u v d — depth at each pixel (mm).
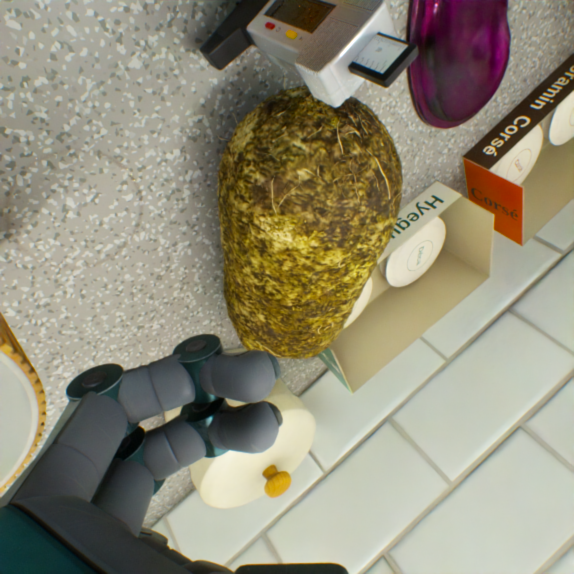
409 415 418
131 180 244
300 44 172
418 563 358
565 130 428
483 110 376
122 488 120
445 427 401
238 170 218
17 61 188
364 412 434
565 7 360
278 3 191
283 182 205
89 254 254
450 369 425
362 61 161
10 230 224
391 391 434
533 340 411
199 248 294
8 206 217
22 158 209
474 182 409
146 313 300
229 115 254
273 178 207
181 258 291
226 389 126
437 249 422
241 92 250
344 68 163
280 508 417
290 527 406
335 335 287
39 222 230
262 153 210
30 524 68
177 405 133
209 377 129
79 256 252
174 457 133
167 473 134
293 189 205
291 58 181
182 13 212
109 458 115
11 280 238
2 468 163
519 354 409
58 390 296
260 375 124
